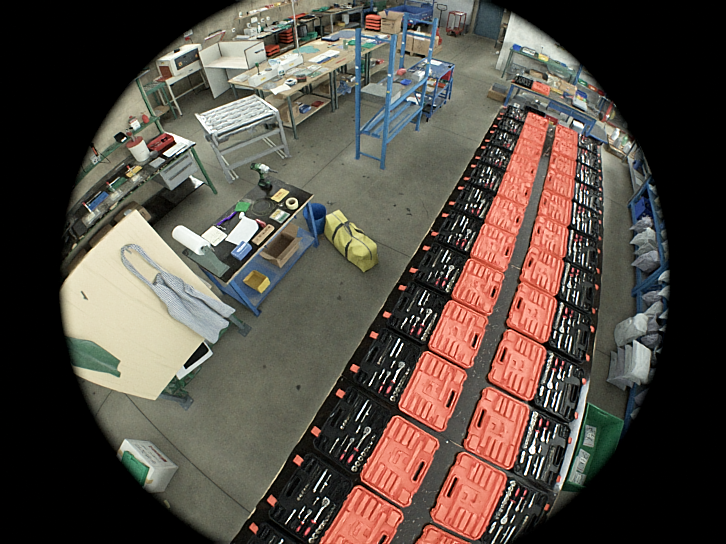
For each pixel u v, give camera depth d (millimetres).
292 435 2239
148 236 1369
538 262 2304
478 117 5059
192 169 3225
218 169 4045
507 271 2271
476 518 1355
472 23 8377
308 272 3097
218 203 3652
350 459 1505
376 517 1369
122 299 1371
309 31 7440
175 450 2107
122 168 2813
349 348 2652
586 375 1809
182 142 3041
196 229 3404
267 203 2555
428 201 3742
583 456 1742
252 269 2915
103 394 2285
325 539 1299
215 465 2076
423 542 1294
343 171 4036
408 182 3939
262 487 2014
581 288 2156
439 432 1632
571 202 2772
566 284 2171
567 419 1624
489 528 1317
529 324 1997
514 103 4894
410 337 1913
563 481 1444
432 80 4791
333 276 3077
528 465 1483
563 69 5281
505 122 3527
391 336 1914
